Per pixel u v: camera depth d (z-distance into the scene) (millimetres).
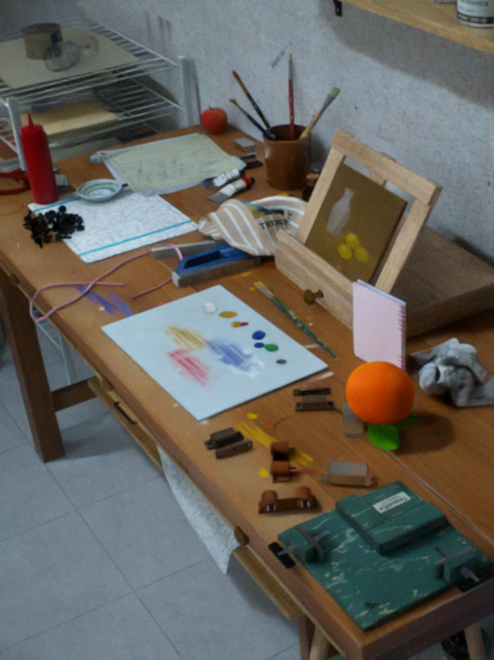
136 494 2683
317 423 1614
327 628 1451
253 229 2074
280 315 1881
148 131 3159
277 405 1658
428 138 1981
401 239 1745
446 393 1656
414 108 1986
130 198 2320
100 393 2713
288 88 2307
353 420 1581
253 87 2499
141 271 2049
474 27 1558
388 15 1684
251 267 2028
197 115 2823
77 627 2325
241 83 2278
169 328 1858
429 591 1300
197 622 2315
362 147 1845
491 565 1337
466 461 1517
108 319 1908
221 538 2239
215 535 2257
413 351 1760
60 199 2339
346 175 1869
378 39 2007
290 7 2235
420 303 1783
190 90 2747
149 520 2599
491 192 1878
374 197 1800
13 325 2564
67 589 2423
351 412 1598
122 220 2231
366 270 1793
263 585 2121
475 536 1390
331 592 1310
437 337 1790
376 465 1523
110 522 2602
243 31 2446
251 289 1964
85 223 2230
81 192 2326
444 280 1842
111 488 2709
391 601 1290
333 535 1392
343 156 1899
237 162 2420
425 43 1890
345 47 2111
